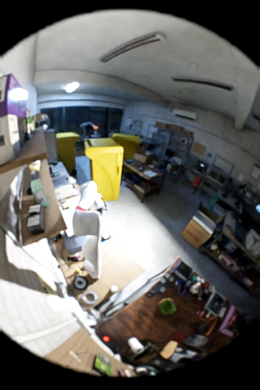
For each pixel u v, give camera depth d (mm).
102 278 751
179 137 3672
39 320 99
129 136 3129
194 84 1220
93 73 1442
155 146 4707
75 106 3681
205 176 3371
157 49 535
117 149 1925
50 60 583
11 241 239
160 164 4704
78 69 1190
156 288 585
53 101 2909
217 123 2329
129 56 820
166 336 259
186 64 683
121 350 180
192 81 1135
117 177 2307
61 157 2856
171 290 566
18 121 211
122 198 2813
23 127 303
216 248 1610
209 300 426
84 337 162
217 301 390
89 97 3552
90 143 2208
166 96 2737
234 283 992
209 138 2782
